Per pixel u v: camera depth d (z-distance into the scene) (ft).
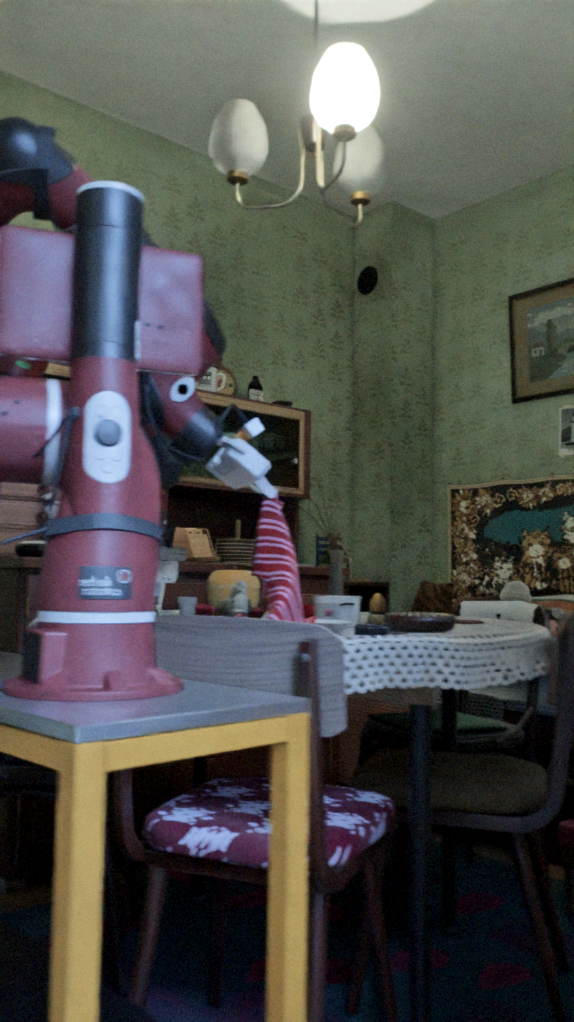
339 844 4.300
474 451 12.541
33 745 2.634
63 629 3.094
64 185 3.928
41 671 3.039
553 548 11.403
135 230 3.381
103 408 3.233
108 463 3.199
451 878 6.794
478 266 12.714
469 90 9.817
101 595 3.102
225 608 6.185
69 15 8.621
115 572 3.137
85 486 3.190
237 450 4.556
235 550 9.465
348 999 5.654
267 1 8.366
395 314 12.717
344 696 4.076
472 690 8.568
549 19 8.564
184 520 10.816
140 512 3.277
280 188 12.286
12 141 3.766
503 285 12.346
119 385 3.276
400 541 12.516
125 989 5.685
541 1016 5.471
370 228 13.126
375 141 7.385
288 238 12.445
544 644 5.334
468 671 4.665
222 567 9.025
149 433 5.274
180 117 10.489
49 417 3.345
